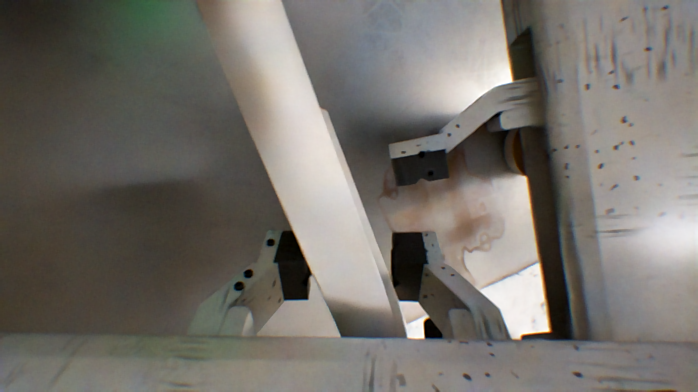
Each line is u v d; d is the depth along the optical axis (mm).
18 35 193
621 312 103
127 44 208
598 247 101
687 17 91
